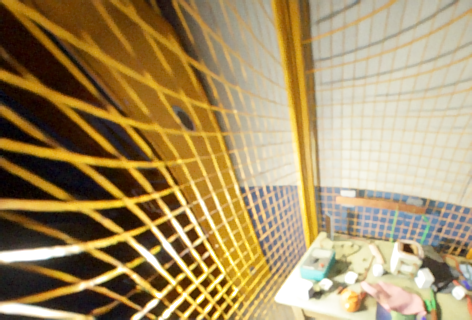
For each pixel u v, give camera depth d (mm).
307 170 841
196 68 686
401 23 435
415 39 442
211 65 661
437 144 630
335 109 645
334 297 678
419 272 694
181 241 1139
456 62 447
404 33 478
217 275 1359
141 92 569
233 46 605
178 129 655
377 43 498
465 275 743
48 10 480
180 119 652
